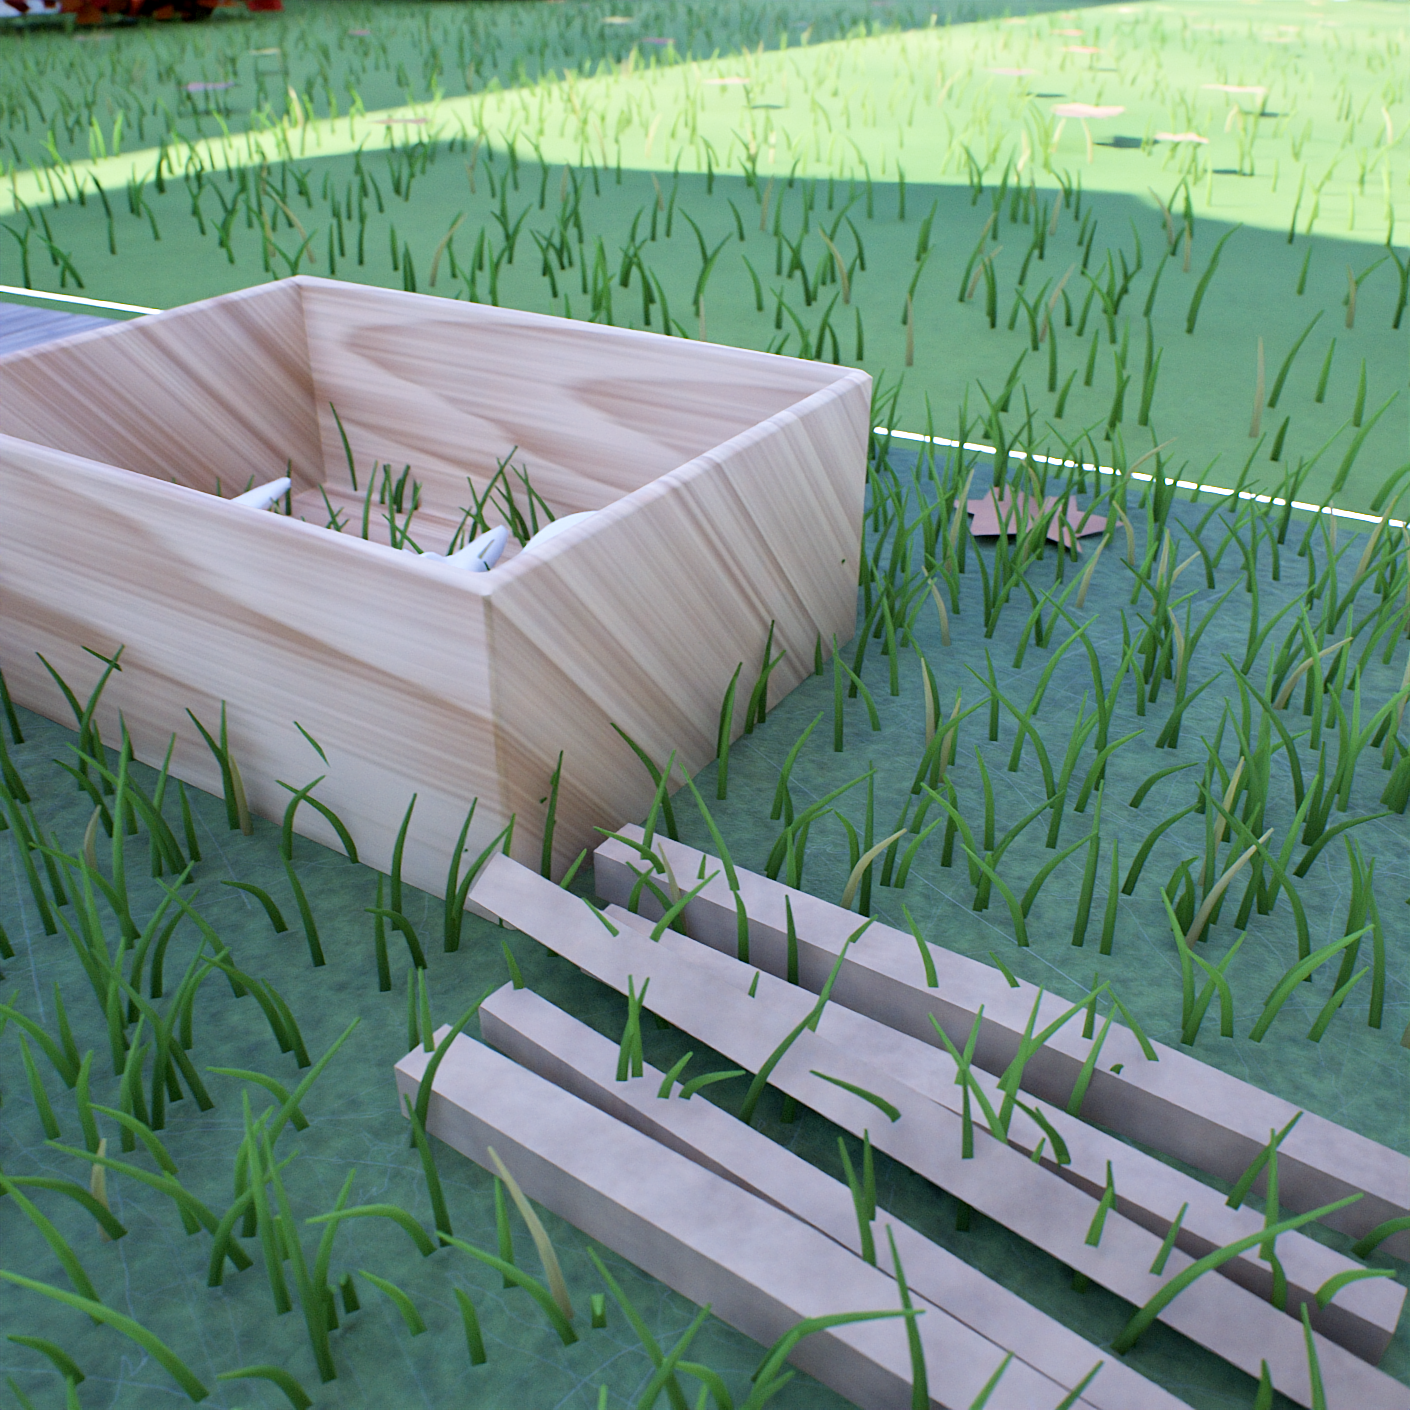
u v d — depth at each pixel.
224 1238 0.271
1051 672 0.475
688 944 0.354
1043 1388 0.243
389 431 0.624
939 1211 0.297
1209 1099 0.305
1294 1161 0.291
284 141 1.790
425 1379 0.261
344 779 0.393
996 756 0.462
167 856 0.398
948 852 0.404
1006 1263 0.285
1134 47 3.602
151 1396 0.256
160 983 0.353
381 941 0.348
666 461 0.544
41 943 0.374
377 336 0.601
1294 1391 0.245
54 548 0.426
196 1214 0.269
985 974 0.340
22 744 0.465
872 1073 0.299
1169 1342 0.268
